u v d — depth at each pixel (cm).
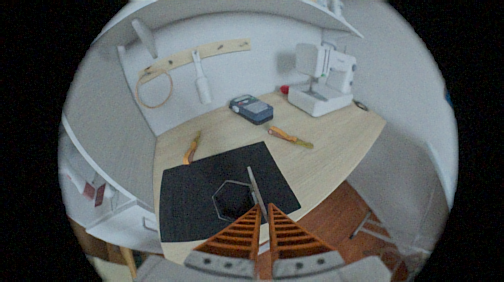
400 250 35.8
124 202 17.8
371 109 59.9
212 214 24.7
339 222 81.5
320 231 79.6
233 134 41.9
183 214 24.3
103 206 14.9
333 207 91.3
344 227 77.5
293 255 6.1
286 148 36.7
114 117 16.6
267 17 31.8
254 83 56.6
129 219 18.9
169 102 40.9
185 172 32.3
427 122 19.7
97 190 17.2
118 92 17.7
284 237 8.0
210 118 50.0
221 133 42.7
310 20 33.4
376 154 68.5
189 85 41.4
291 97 51.6
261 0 16.7
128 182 18.5
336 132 41.0
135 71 22.7
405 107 33.5
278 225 9.2
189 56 31.8
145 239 29.3
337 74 46.5
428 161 23.2
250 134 41.4
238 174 31.5
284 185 28.9
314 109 43.6
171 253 17.5
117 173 15.2
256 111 42.1
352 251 61.1
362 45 37.9
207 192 28.3
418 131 28.7
